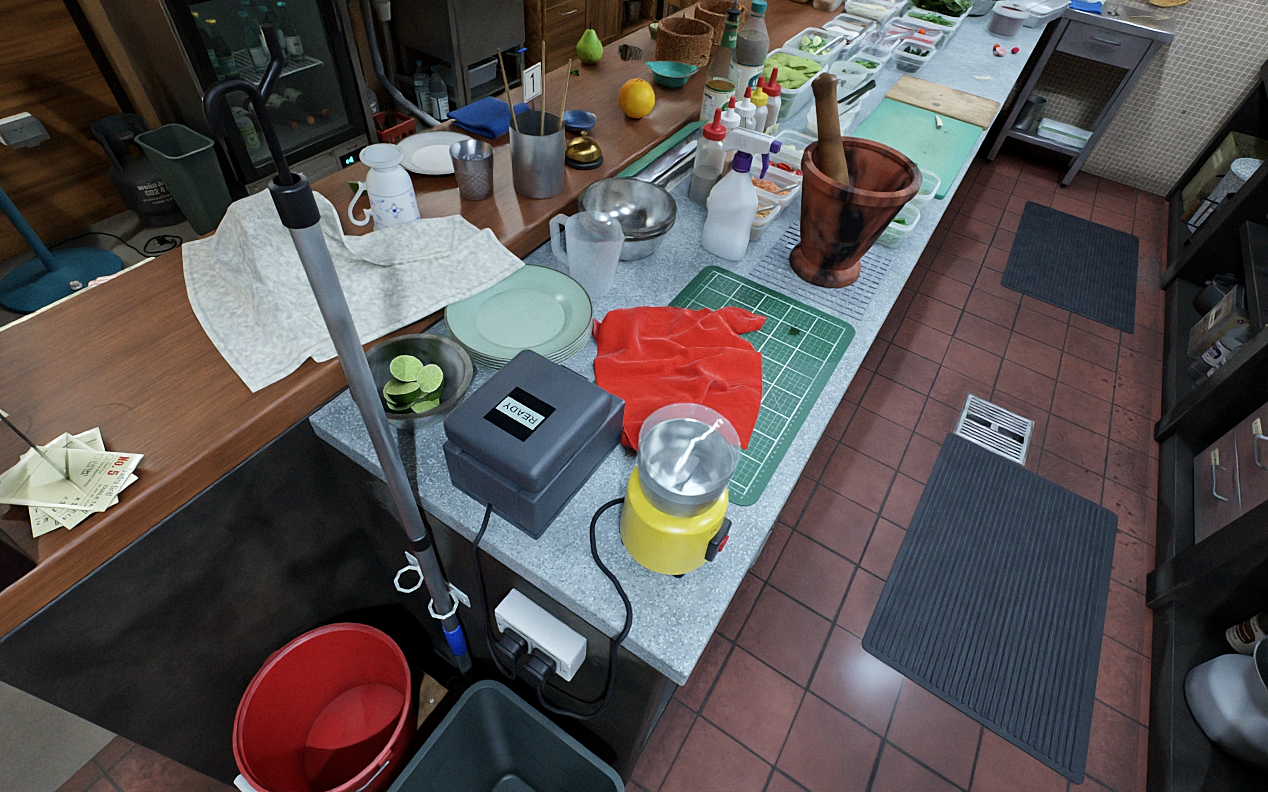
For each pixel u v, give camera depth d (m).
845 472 1.984
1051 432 2.177
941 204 1.392
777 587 1.701
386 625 1.320
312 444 0.887
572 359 0.970
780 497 0.830
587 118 1.383
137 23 2.129
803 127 1.600
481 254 1.034
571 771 1.042
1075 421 2.223
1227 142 3.061
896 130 1.607
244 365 0.829
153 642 0.803
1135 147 3.392
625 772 1.124
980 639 1.644
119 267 2.316
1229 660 1.468
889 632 1.637
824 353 1.024
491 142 1.300
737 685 1.520
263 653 1.007
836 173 1.054
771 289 1.128
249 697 0.968
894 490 1.953
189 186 2.257
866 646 1.609
